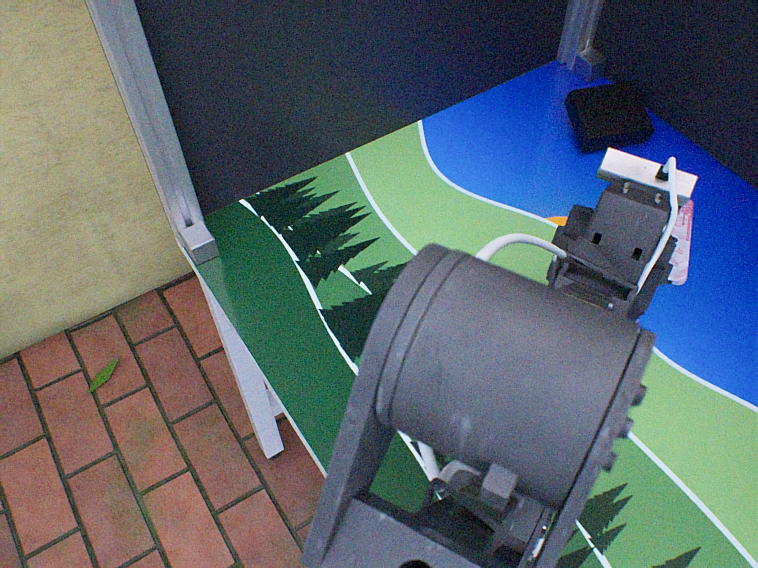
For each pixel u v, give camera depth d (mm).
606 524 763
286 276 965
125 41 750
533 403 215
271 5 854
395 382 232
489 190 1057
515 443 220
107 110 1444
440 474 371
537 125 1141
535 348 219
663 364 879
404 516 277
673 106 1117
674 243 734
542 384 215
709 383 862
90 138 1467
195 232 965
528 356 218
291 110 985
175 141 863
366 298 942
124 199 1622
